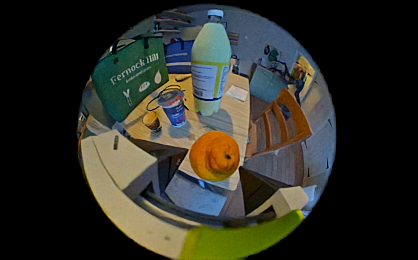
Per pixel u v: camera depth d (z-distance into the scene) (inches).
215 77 6.09
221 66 5.23
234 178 7.14
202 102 8.81
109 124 20.32
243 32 25.86
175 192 6.17
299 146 42.44
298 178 27.49
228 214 23.04
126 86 7.52
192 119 10.68
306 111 38.63
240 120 11.16
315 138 24.02
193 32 12.83
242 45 40.01
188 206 5.54
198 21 22.47
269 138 16.11
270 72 41.67
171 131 9.53
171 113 7.46
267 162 36.29
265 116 20.39
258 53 39.92
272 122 53.13
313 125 27.97
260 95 65.89
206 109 9.68
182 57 15.07
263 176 2.30
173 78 18.38
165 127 9.79
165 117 10.66
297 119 9.12
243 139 9.54
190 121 10.48
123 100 8.26
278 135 46.73
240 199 26.91
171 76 19.42
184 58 15.26
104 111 15.20
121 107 8.42
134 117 10.51
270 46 25.56
